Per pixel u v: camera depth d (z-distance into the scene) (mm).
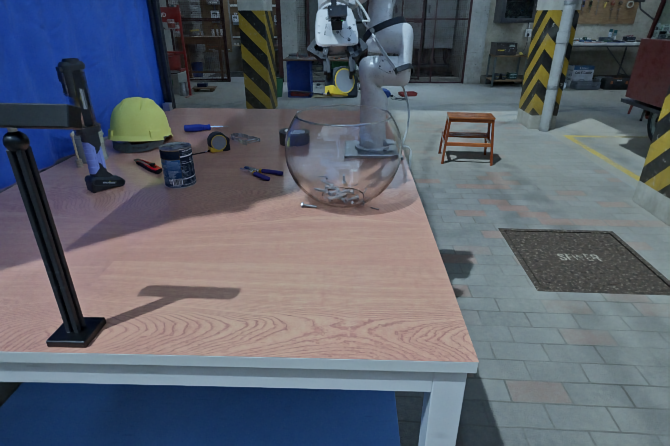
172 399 1181
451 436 713
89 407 1158
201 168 1420
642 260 2312
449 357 640
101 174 1228
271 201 1171
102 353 649
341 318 721
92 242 961
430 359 636
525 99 5067
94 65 1686
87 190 1242
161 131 1624
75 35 1582
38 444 1060
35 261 888
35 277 834
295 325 705
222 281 821
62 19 1492
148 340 673
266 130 1883
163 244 953
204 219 1068
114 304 756
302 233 1000
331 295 780
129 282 818
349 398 1183
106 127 1776
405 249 933
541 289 2067
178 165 1229
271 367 649
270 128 1916
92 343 667
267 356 641
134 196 1202
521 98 5194
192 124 1844
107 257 902
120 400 1179
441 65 9447
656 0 7441
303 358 640
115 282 818
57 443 1062
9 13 1266
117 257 902
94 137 1187
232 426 1104
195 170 1402
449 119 3662
